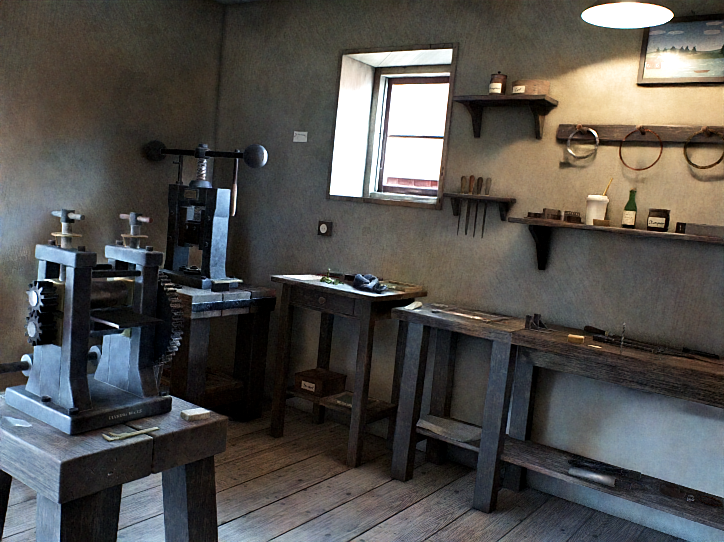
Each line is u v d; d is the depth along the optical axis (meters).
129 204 4.034
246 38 4.299
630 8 2.590
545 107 3.173
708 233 2.676
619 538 2.830
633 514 2.995
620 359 2.582
